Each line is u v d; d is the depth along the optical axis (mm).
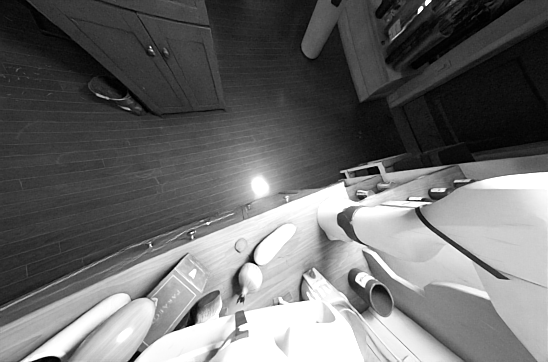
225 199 1208
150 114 1165
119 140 1083
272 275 409
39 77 1054
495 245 186
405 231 251
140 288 331
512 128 1523
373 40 1632
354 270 470
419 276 430
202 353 110
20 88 1025
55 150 1001
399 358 357
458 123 1712
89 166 1020
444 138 1801
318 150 1573
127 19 636
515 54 1458
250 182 1295
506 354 310
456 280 368
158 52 744
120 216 1011
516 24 1346
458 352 371
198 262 360
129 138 1100
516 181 186
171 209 1090
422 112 1889
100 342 210
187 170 1165
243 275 340
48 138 1005
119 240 992
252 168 1323
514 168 702
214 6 1489
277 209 446
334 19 1433
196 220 1122
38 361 265
